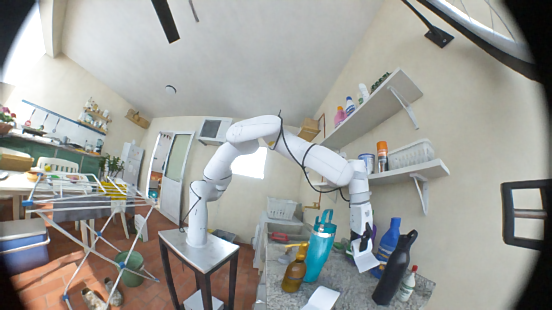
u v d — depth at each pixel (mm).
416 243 135
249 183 2207
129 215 855
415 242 141
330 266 363
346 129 682
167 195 1950
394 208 316
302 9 344
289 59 947
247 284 887
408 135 273
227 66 1101
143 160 2154
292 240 932
